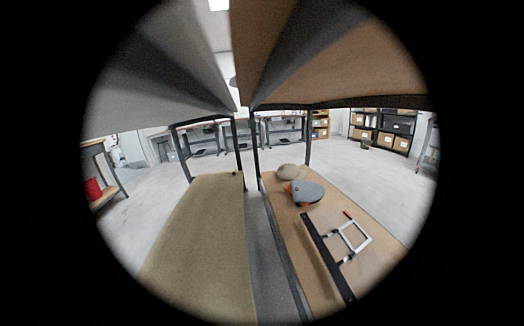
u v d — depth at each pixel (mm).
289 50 72
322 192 479
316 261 194
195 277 125
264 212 661
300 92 385
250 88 313
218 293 96
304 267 186
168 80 55
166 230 260
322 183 621
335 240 245
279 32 73
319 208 429
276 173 843
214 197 519
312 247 251
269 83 159
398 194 373
